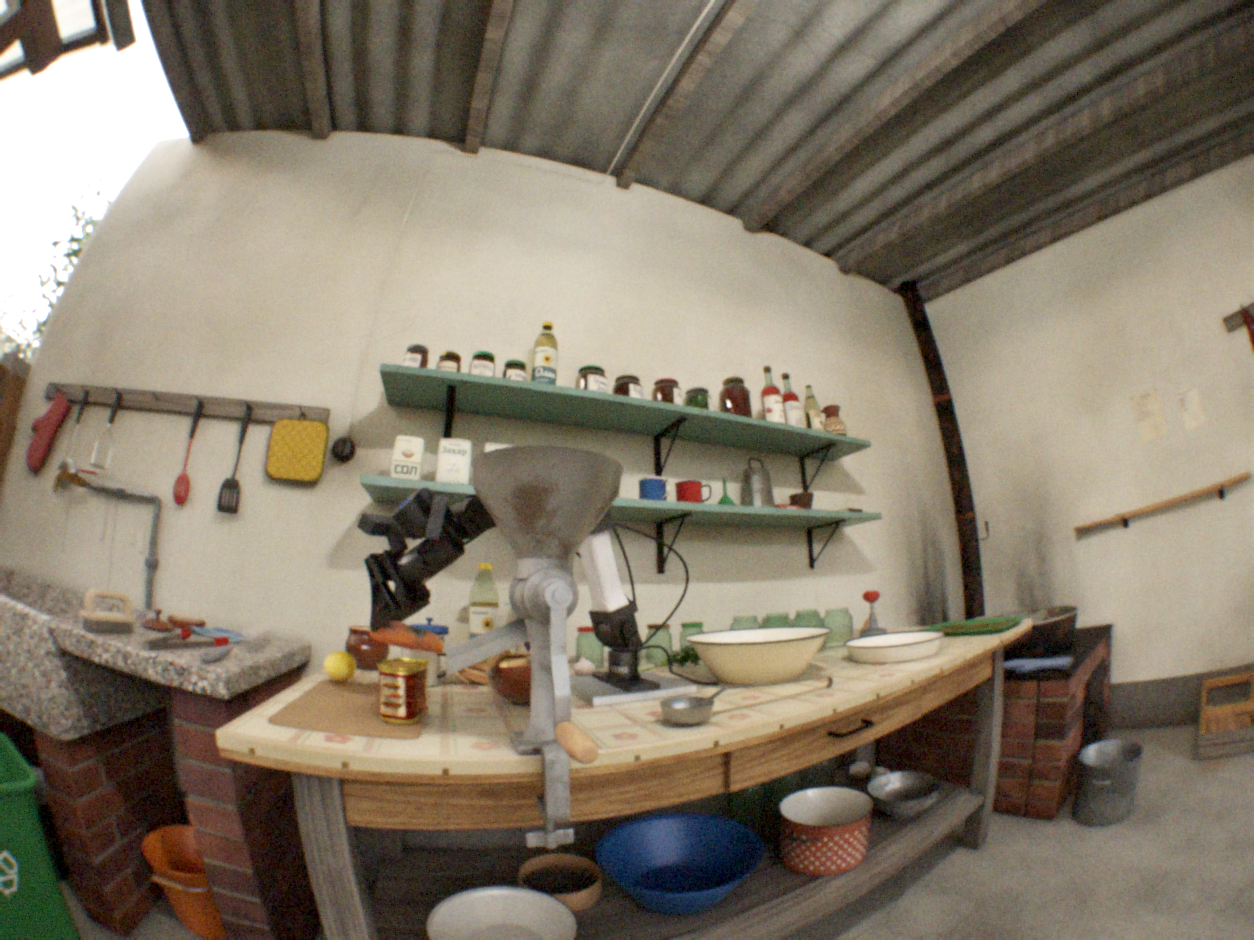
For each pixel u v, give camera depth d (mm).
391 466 1109
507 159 1711
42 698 269
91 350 827
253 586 970
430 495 660
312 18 807
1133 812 506
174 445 946
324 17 860
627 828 945
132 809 413
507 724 590
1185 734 638
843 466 1929
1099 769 665
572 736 380
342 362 1239
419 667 575
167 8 469
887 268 2437
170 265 1025
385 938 480
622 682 823
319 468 1109
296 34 887
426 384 1150
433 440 1295
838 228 2169
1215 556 775
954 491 2137
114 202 908
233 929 320
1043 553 1723
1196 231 759
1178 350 999
